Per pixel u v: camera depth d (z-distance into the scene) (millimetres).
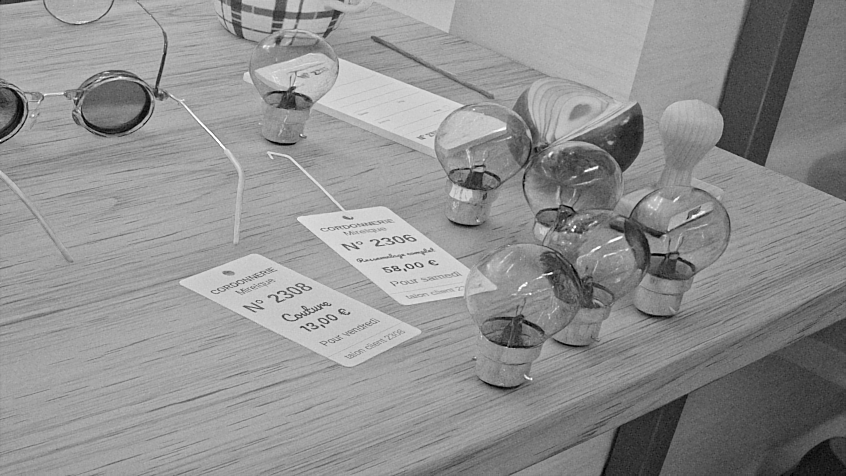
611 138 837
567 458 1157
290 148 877
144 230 759
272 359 661
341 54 1033
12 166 806
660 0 990
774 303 768
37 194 779
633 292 762
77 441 582
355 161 872
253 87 957
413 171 869
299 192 824
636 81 1008
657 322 735
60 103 893
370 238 783
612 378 680
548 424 649
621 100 1014
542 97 865
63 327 662
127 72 855
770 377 1350
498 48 1080
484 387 661
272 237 771
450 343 693
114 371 634
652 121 989
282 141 875
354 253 765
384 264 758
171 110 906
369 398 641
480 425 631
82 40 994
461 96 988
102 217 766
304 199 817
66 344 649
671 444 1270
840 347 1047
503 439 630
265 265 741
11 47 965
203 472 575
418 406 640
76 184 797
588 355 698
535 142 840
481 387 660
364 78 983
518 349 647
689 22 1023
